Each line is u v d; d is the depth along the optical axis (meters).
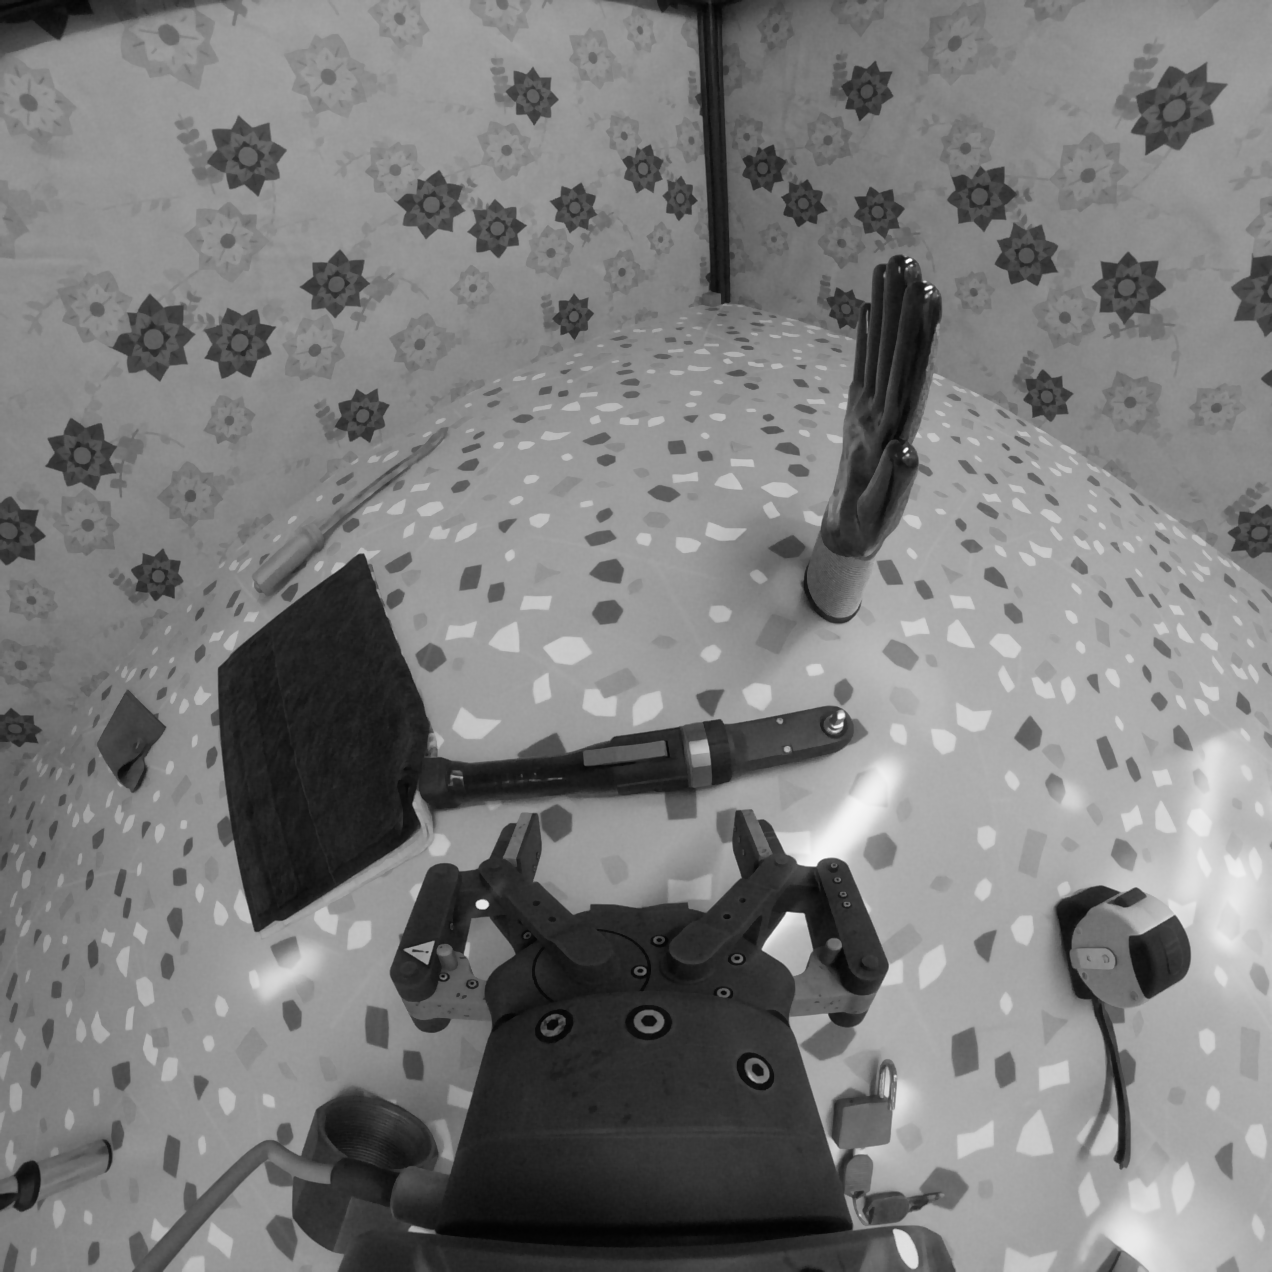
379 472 0.520
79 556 0.309
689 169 0.526
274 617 0.397
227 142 0.192
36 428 0.213
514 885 0.137
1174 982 0.093
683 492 0.414
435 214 0.389
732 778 0.266
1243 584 0.263
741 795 0.259
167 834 0.265
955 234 0.373
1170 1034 0.103
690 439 0.465
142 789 0.293
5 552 0.233
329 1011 0.192
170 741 0.323
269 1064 0.165
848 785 0.251
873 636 0.307
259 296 0.322
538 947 0.110
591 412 0.523
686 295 0.737
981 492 0.386
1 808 0.284
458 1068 0.176
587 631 0.338
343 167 0.280
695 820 0.254
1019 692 0.261
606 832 0.256
